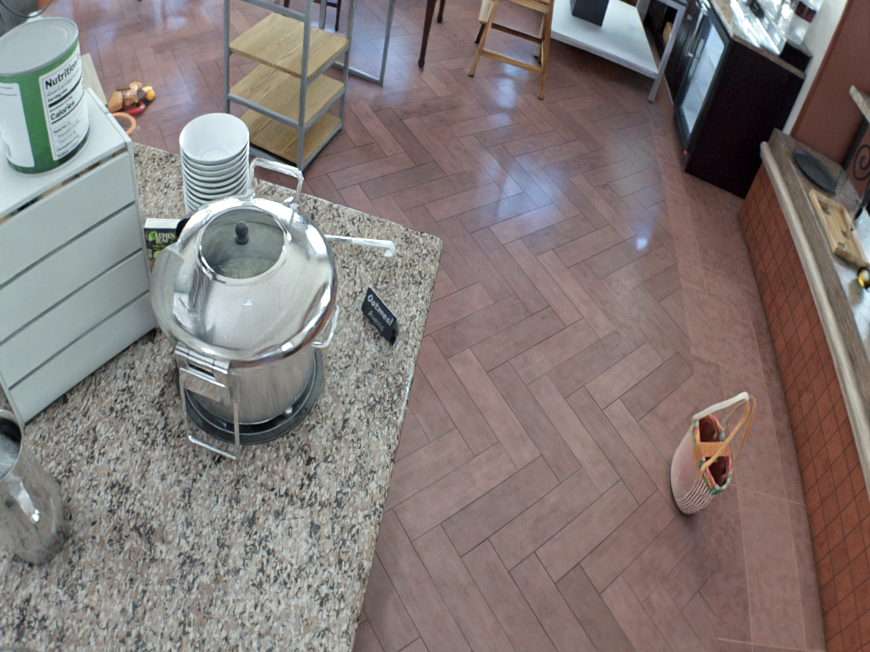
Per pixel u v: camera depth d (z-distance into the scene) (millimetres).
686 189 3678
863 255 2510
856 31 2737
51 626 710
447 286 2670
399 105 3527
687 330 2827
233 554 862
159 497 886
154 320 1062
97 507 845
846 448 2082
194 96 3220
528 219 3089
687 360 2696
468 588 1852
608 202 3355
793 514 2245
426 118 3493
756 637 1867
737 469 2348
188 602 798
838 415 2192
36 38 702
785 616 1932
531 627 1802
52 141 729
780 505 2264
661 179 3672
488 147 3432
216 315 825
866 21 2678
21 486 650
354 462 1008
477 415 2280
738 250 3391
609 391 2482
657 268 3079
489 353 2481
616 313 2790
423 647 1705
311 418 1043
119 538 826
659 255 3155
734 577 2018
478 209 3052
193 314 824
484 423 2264
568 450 2259
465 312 2595
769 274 3084
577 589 1909
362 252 1322
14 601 711
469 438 2210
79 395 956
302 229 957
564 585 1912
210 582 826
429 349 2432
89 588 764
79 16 3663
